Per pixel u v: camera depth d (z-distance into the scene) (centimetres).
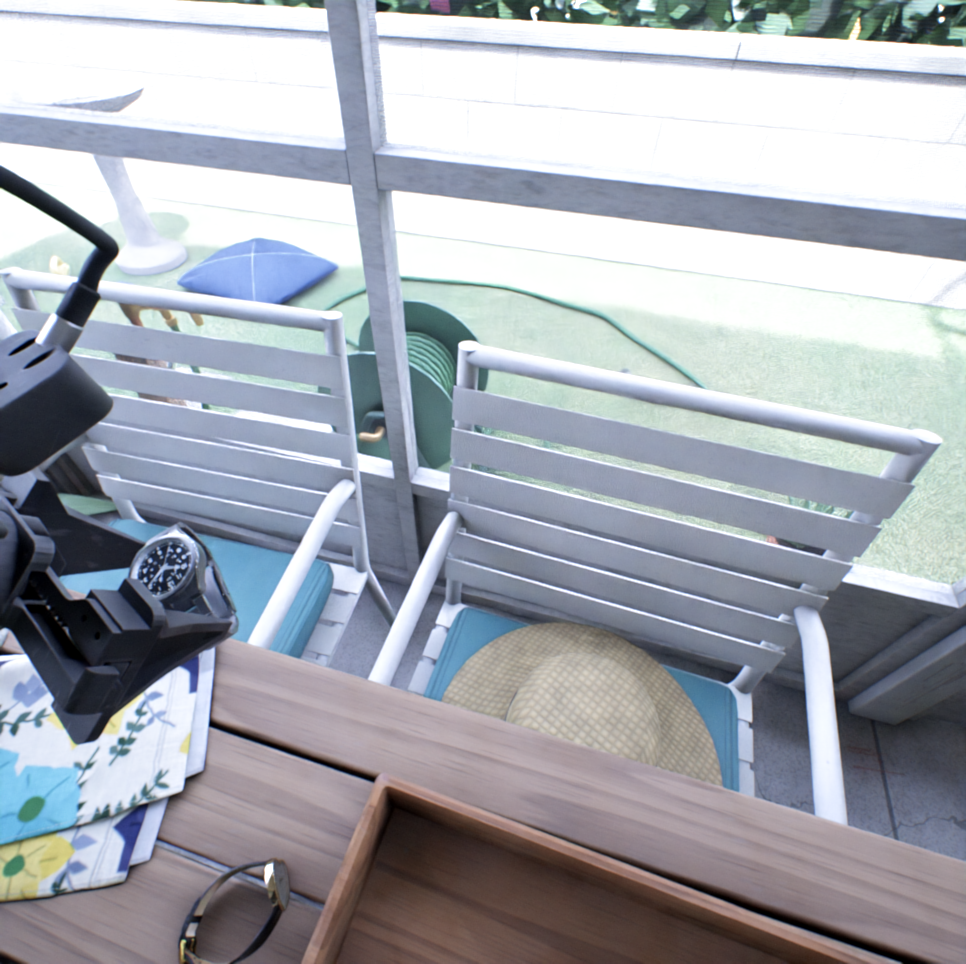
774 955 32.9
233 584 81.9
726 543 62.7
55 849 36.4
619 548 68.3
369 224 67.0
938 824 101.9
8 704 42.2
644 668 73.3
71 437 20.4
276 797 39.0
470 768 40.5
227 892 35.3
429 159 59.4
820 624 62.1
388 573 132.9
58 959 33.0
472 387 61.3
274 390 70.2
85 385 20.2
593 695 59.3
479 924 33.8
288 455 108.2
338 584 89.2
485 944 33.2
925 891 35.9
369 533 125.2
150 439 81.5
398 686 117.9
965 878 36.4
